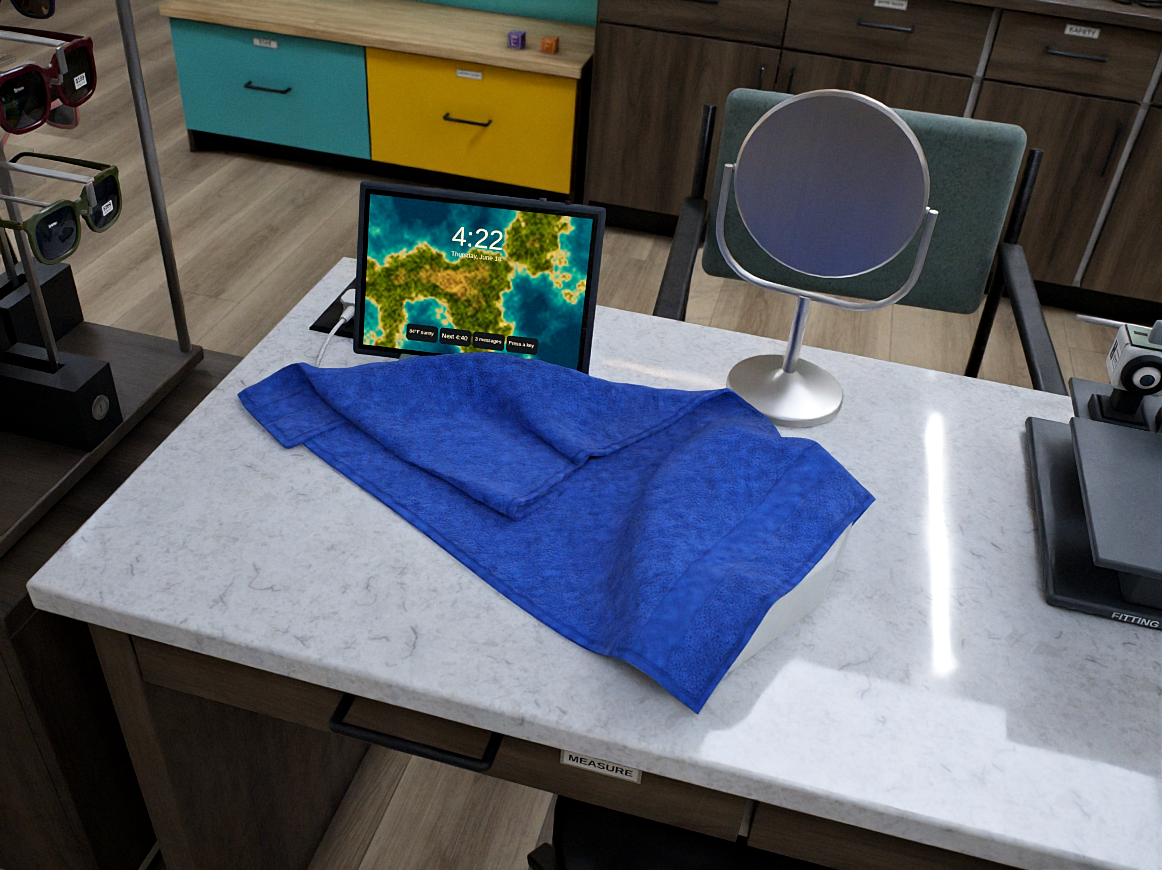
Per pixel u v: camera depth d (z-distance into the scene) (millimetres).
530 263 1056
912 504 1004
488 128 3031
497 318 1075
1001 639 873
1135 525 826
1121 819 742
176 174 3220
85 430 1130
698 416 1086
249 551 896
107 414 1163
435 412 1044
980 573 934
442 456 994
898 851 809
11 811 1236
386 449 1010
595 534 935
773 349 1207
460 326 1081
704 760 760
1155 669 857
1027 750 785
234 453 997
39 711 1086
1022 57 2507
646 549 841
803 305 1065
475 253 1058
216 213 3032
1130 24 2389
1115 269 2741
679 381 1142
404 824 1544
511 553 909
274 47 3052
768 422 1075
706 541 851
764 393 1108
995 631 879
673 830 985
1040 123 2583
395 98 3050
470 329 1081
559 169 3048
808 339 2697
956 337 2755
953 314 2851
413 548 912
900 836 750
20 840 1277
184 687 932
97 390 1136
